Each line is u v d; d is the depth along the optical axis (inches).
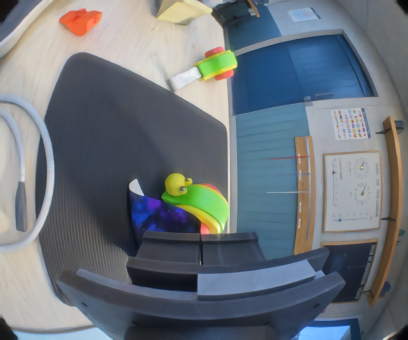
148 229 5.62
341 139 46.65
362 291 27.76
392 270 20.37
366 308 22.51
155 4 6.34
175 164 7.96
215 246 2.36
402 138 25.96
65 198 3.60
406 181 24.34
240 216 71.41
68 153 3.77
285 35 60.62
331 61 50.96
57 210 3.29
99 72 4.46
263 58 75.46
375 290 21.67
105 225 4.73
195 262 2.00
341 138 46.65
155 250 2.17
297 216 55.17
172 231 6.02
